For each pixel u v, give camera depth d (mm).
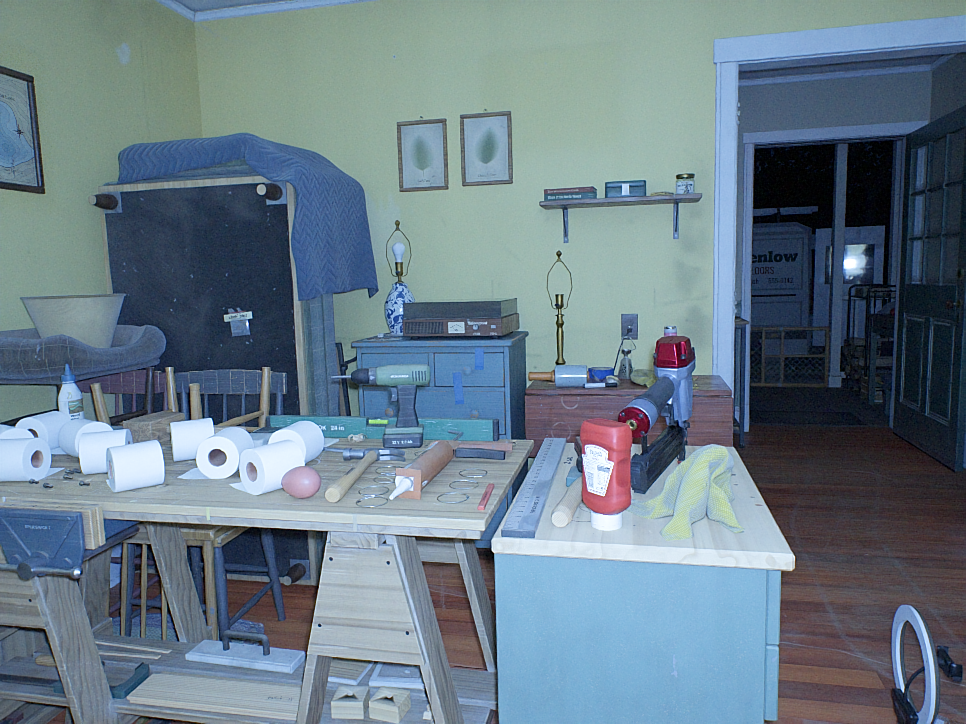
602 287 3132
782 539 1029
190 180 2614
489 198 3191
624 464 1065
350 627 1281
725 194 2957
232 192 2576
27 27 2463
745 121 4908
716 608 1025
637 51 2977
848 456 4403
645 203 2977
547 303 3194
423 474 1277
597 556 1033
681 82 2955
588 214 3105
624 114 3020
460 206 3224
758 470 4156
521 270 3201
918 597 2523
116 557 2583
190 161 2585
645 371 2825
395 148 3255
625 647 1062
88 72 2737
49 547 1272
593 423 1088
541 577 1077
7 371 2008
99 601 1911
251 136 2547
